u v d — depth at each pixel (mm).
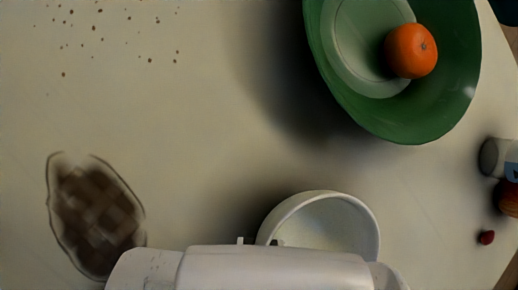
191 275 88
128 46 259
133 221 273
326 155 334
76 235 256
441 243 413
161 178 280
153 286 175
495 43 425
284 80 311
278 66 308
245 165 305
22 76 229
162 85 273
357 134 345
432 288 418
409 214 383
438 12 333
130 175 270
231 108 296
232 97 295
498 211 461
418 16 346
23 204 238
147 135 272
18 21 222
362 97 325
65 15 237
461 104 314
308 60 318
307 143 325
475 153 422
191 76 281
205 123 289
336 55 317
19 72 228
